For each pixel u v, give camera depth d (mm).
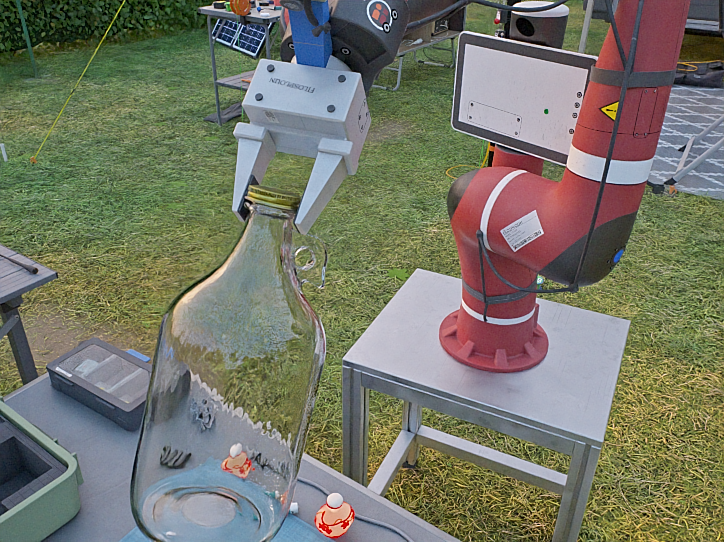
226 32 6364
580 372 1199
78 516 927
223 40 6363
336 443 1868
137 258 2771
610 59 807
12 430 952
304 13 472
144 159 3704
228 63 5735
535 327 1281
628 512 1677
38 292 2500
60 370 1126
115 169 3593
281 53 534
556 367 1211
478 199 1005
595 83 834
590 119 846
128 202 3252
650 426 1947
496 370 1192
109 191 3353
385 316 1346
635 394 2063
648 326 2389
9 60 5404
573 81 944
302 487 973
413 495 1714
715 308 2484
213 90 4955
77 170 3573
